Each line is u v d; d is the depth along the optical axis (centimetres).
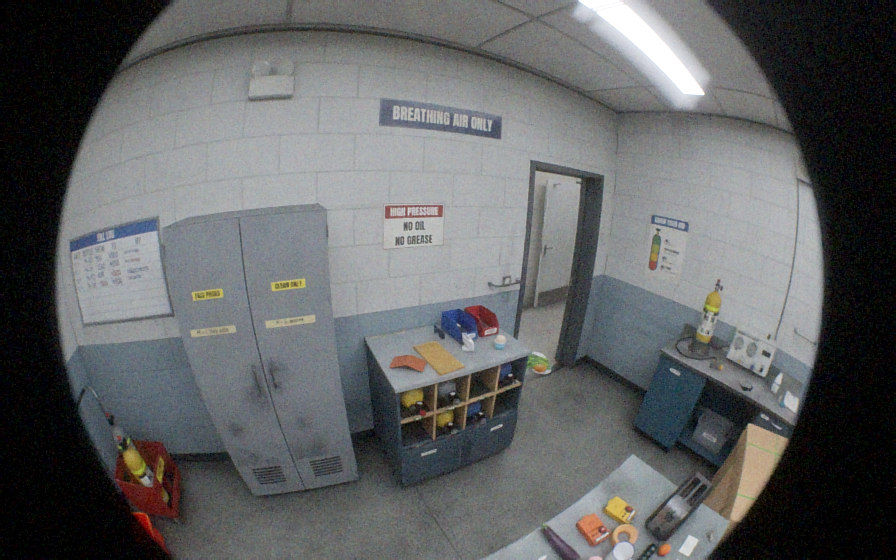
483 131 198.3
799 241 104.8
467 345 188.5
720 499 79.5
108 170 89.8
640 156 248.0
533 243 485.7
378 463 204.0
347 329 195.5
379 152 172.4
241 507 138.1
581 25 112.7
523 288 255.4
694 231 209.4
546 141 225.9
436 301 220.7
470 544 140.1
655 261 252.4
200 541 94.8
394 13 122.0
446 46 167.5
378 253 191.1
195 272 106.0
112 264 106.0
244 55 115.5
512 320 262.1
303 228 125.4
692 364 172.5
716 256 191.1
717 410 181.6
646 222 256.6
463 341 193.1
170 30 67.3
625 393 280.1
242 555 101.3
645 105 212.0
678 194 218.6
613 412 253.9
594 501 89.7
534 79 204.0
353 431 220.4
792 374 107.3
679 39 85.7
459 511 165.7
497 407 208.4
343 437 165.2
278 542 121.7
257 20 101.1
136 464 81.5
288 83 129.5
